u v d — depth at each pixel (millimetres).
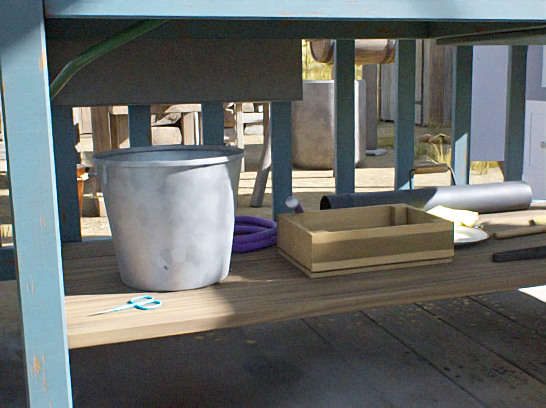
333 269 1154
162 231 1056
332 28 1518
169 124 3906
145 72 1442
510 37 1341
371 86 4698
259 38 1471
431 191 1586
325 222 1334
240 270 1203
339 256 1153
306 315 1025
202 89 1485
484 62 3099
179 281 1086
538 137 2578
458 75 1721
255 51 1509
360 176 3805
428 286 1095
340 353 1391
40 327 895
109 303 1039
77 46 1392
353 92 1639
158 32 1401
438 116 7046
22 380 1291
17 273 877
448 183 3512
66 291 1101
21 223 868
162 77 1455
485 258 1253
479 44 1575
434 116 7032
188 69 1469
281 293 1072
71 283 1144
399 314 1607
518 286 1140
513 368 1305
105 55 1412
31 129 854
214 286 1116
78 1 865
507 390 1215
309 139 4040
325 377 1273
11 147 850
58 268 891
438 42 1590
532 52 2668
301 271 1190
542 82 2646
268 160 2984
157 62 1447
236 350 1414
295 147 4127
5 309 1702
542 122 2543
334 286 1103
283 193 1623
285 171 1616
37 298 888
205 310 1001
